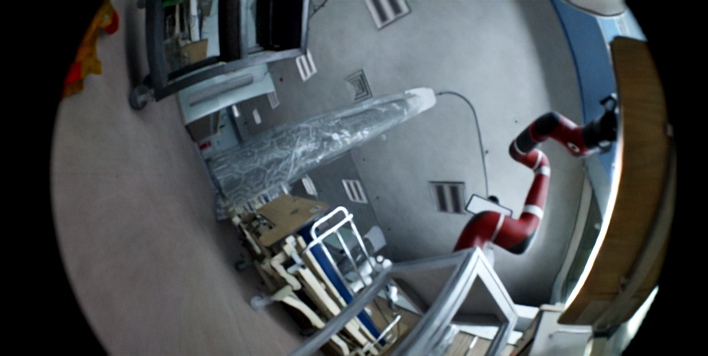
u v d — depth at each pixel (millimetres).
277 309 2153
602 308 152
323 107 3874
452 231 3074
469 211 877
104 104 178
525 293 2364
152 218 418
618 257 138
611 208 162
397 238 4232
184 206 982
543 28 979
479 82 1816
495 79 1669
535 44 1147
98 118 150
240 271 1599
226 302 686
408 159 3062
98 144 155
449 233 3139
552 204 1696
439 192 2918
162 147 920
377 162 3569
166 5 613
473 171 2382
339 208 1402
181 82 592
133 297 131
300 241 1271
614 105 157
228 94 4064
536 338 353
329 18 2647
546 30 967
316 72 3508
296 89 4232
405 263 679
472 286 489
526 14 1022
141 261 233
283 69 4228
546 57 1132
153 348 89
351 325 1548
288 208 1594
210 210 2330
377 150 3430
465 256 443
